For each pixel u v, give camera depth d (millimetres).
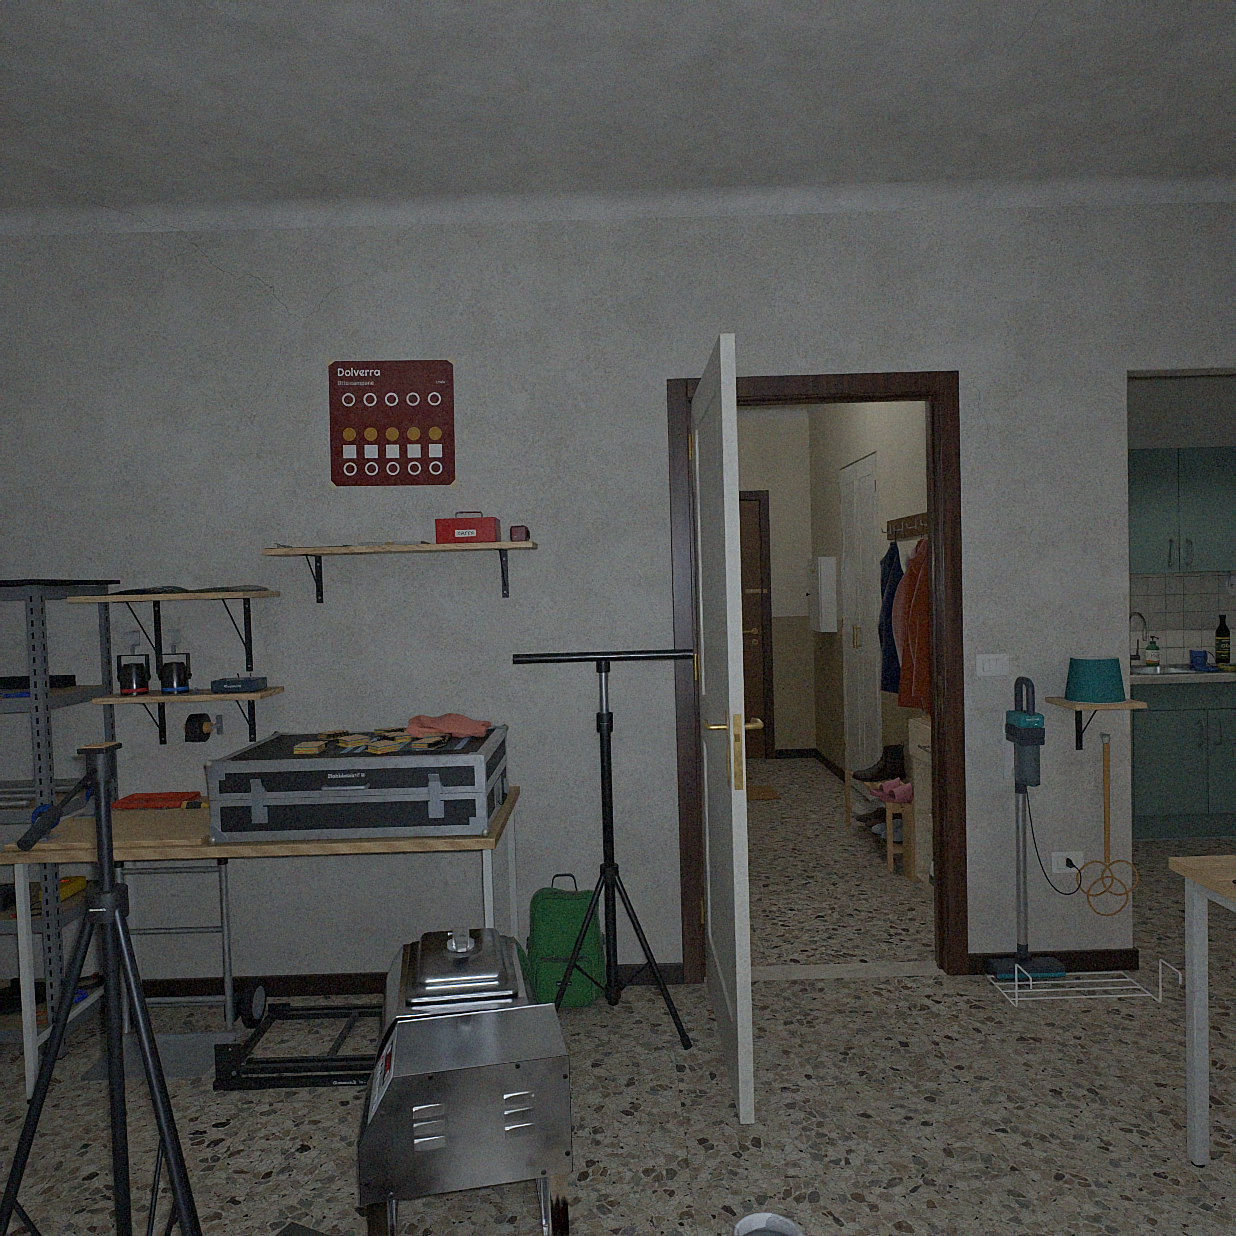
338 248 3214
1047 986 3197
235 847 2583
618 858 3296
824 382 3226
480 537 3068
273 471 3241
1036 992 3154
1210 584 5325
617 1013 3091
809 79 2484
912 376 3227
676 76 2449
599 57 2351
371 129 2682
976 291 3231
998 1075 2640
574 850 3294
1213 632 5335
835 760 6754
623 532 3255
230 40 2232
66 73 2351
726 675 2431
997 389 3243
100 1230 2103
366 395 3232
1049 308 3234
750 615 7373
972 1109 2476
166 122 2608
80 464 3236
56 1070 2826
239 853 2583
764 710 7399
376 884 3295
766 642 7367
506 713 3275
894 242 3223
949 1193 2143
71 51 2258
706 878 3193
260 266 3215
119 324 3220
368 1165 1751
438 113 2603
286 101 2516
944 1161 2260
